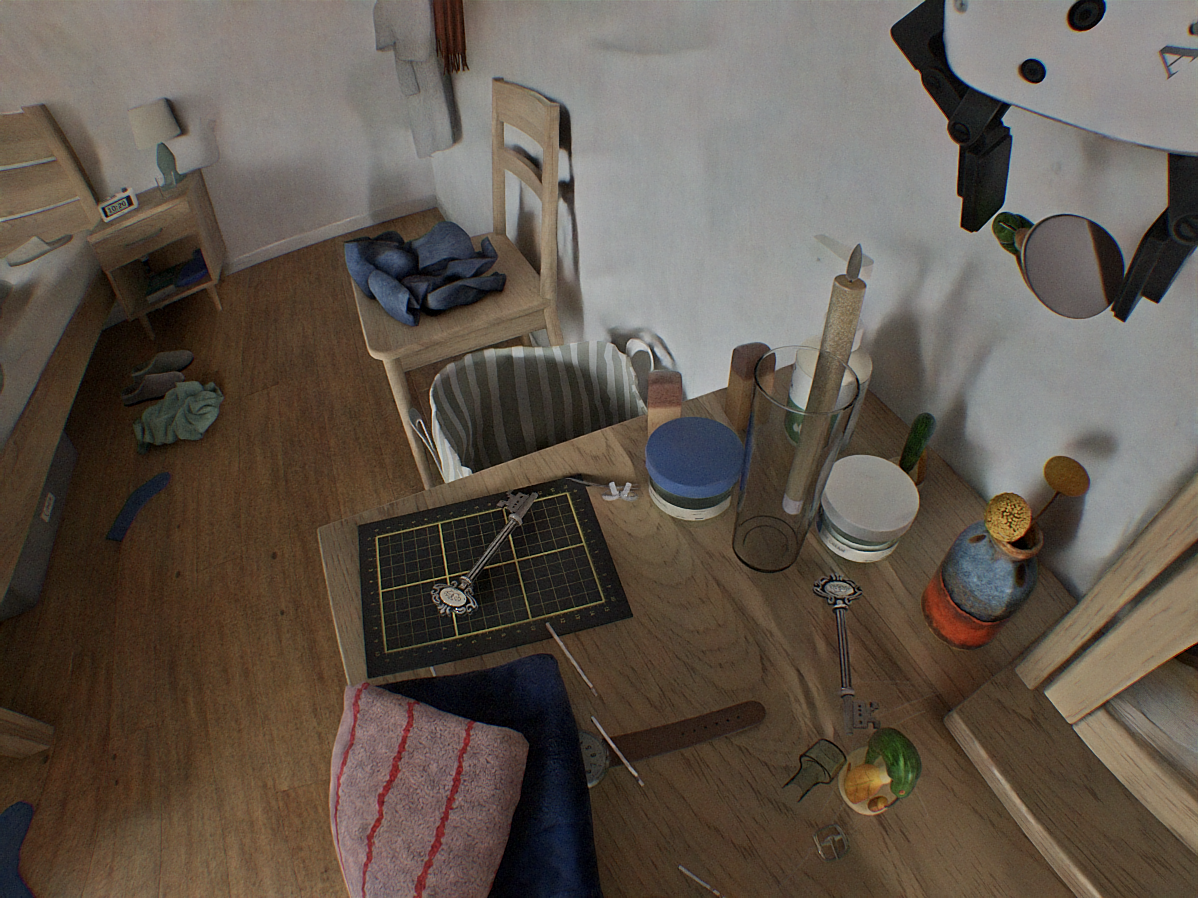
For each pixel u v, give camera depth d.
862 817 0.297
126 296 1.966
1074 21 0.120
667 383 0.453
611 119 0.882
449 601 0.406
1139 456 0.316
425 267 1.289
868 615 0.394
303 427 1.680
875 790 0.282
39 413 1.298
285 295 2.246
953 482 0.472
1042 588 0.391
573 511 0.468
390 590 0.422
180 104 1.872
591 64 0.868
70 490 1.532
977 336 0.431
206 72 1.845
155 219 1.797
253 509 1.465
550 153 1.042
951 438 0.494
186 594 1.273
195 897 0.796
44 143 1.684
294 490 1.508
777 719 0.348
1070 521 0.387
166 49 1.719
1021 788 0.276
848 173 0.498
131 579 1.298
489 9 1.199
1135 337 0.297
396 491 1.495
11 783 0.923
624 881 0.283
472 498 0.485
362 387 1.793
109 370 2.005
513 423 1.226
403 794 0.291
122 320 2.294
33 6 1.513
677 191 0.788
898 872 0.269
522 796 0.298
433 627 0.401
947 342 0.464
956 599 0.347
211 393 1.714
